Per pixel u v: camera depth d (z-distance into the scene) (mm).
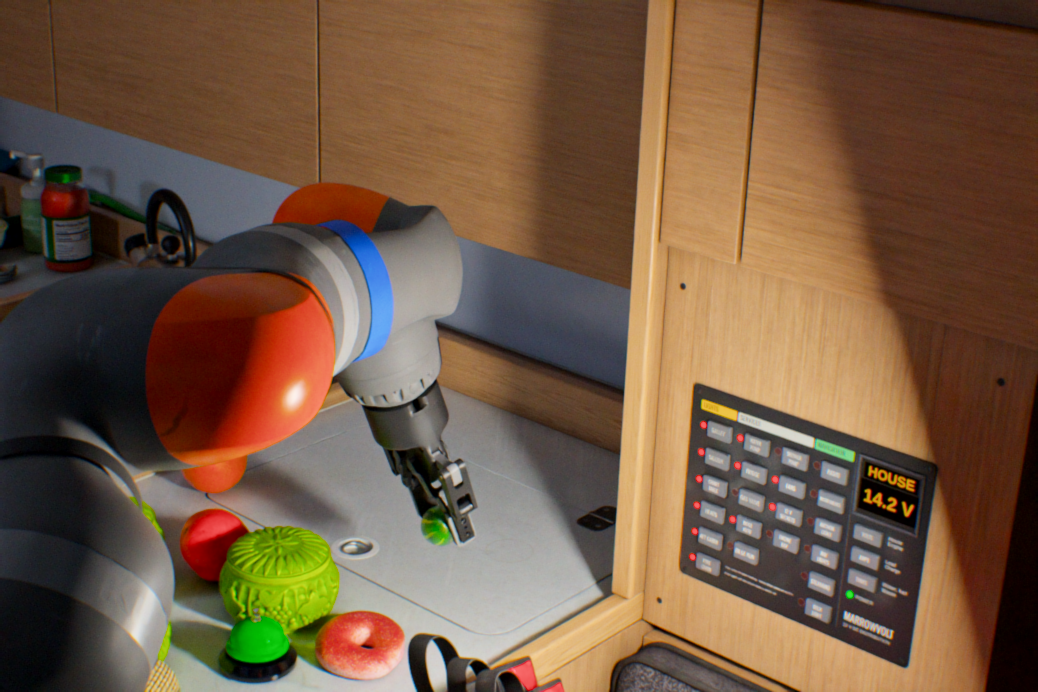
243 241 1225
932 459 1403
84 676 900
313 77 2107
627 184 1809
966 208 1300
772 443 1510
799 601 1537
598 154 1825
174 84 2307
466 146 1958
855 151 1353
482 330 2277
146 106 2365
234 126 2242
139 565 946
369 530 1819
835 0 1336
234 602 1598
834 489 1477
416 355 1471
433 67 1960
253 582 1589
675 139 1473
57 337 1039
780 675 1581
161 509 1848
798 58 1366
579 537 1820
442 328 2317
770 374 1494
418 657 1378
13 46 2558
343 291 1256
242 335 1028
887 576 1463
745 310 1494
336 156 2118
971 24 1256
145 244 2329
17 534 923
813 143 1378
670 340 1562
